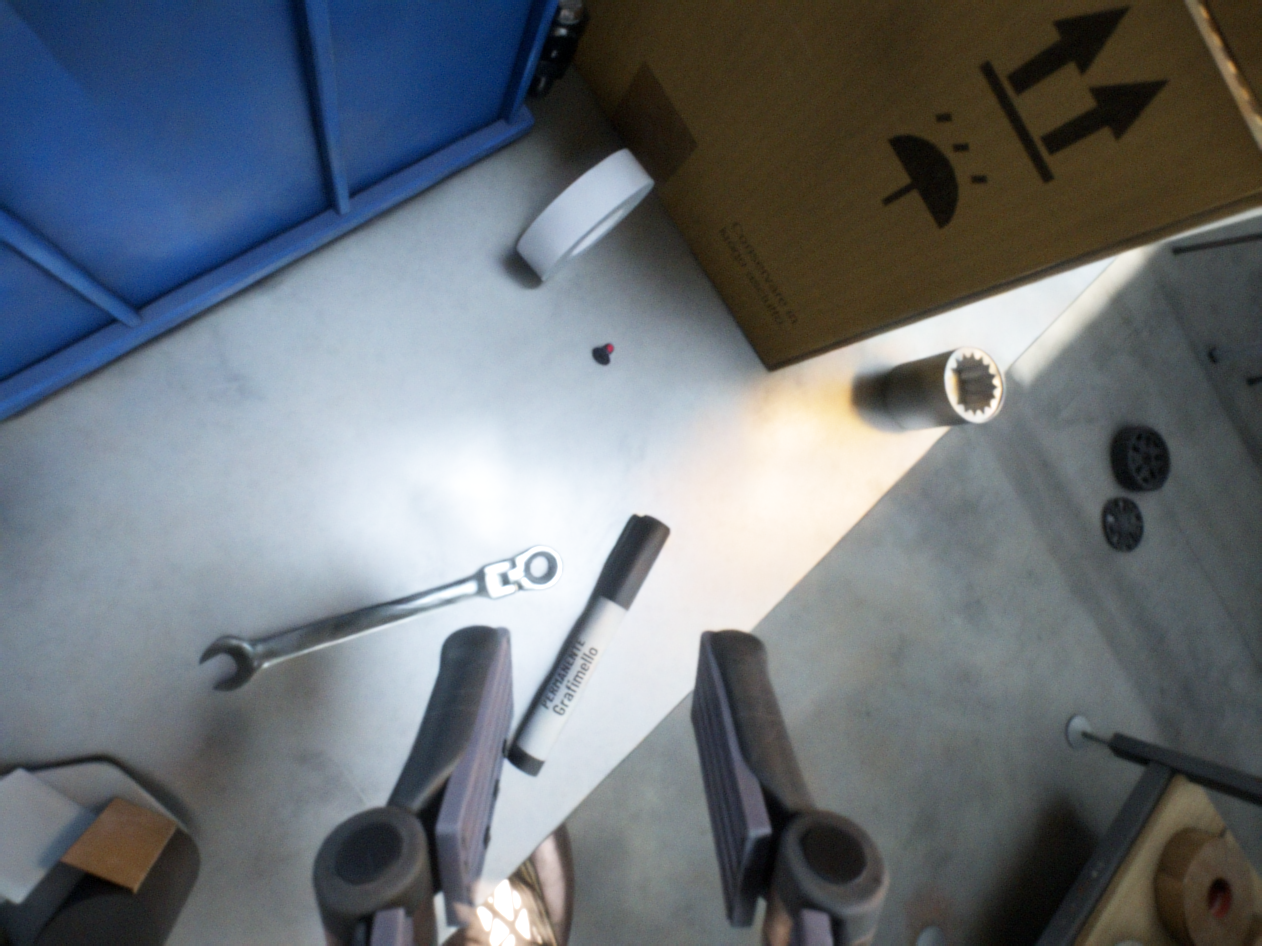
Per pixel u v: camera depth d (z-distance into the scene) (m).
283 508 0.295
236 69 0.183
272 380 0.299
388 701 0.302
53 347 0.251
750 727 0.112
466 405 0.328
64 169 0.175
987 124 0.214
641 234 0.371
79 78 0.153
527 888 0.756
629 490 0.353
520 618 0.326
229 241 0.265
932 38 0.211
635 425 0.358
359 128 0.252
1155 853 1.321
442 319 0.328
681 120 0.324
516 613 0.326
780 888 0.093
